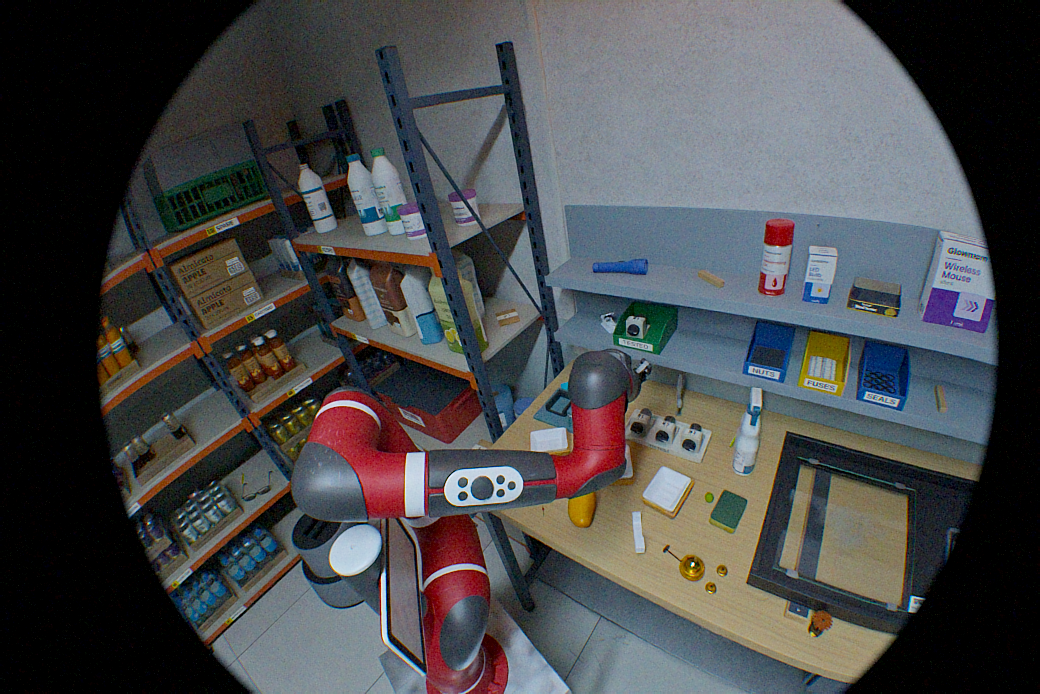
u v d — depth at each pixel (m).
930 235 0.743
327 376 2.372
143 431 1.576
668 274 1.115
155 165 1.174
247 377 1.744
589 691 1.356
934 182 0.695
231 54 1.535
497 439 1.401
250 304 1.577
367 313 1.577
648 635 1.322
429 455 0.543
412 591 0.653
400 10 1.207
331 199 2.082
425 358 1.391
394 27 1.258
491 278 1.671
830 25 0.661
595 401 0.593
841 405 0.898
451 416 1.842
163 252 1.241
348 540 0.560
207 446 1.492
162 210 1.355
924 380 0.882
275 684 1.430
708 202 1.019
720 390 1.309
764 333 1.093
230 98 1.609
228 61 1.537
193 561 1.469
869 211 0.810
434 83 1.301
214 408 1.697
